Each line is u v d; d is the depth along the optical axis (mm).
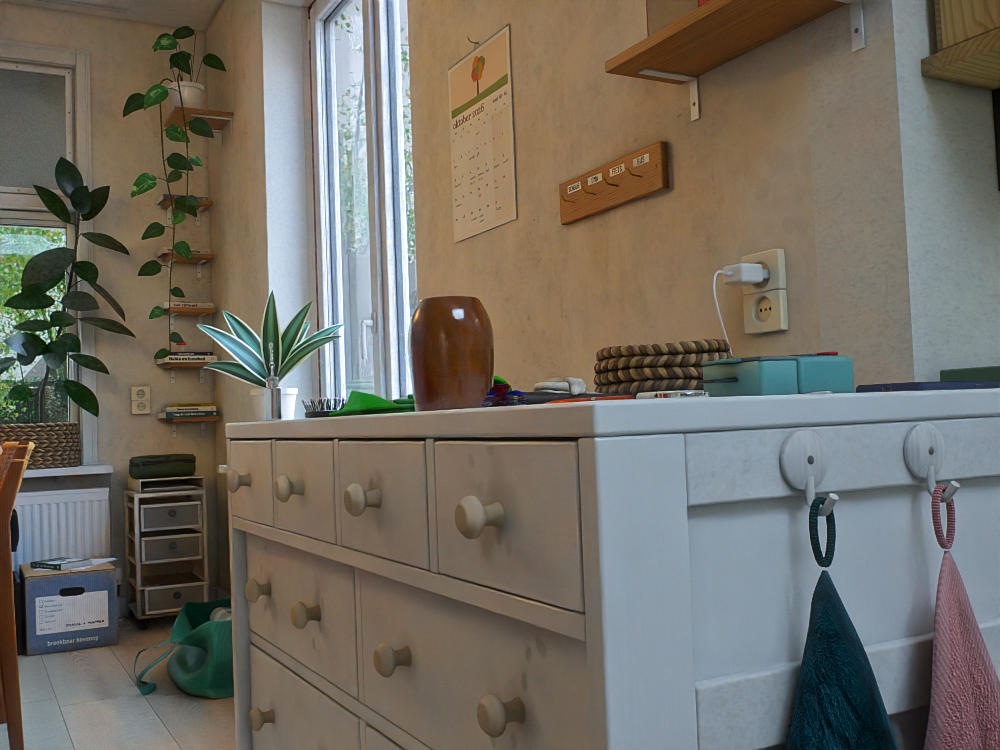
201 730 2672
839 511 774
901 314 1244
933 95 1276
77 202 4201
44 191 4179
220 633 3025
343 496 1091
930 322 1248
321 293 3774
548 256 1989
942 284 1264
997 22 1187
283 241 3823
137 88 4537
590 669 666
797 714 706
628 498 666
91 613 3752
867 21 1283
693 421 694
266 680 1459
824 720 695
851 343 1315
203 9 4448
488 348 1040
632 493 668
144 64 4557
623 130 1759
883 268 1268
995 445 855
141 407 4464
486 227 2211
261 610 1476
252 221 3982
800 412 744
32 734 2683
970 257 1293
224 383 4442
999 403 857
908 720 799
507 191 2124
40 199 4312
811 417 749
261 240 3867
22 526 4070
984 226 1311
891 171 1254
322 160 3787
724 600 714
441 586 873
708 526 711
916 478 804
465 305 1031
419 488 910
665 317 1662
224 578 4501
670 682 674
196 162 4117
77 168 4384
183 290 4587
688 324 1610
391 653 968
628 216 1750
